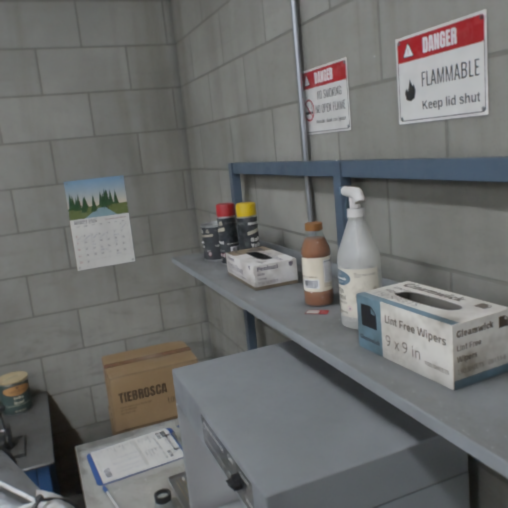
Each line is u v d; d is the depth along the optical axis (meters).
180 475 1.767
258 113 1.916
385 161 1.181
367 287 1.073
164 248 2.824
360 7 1.283
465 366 0.810
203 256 2.004
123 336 2.806
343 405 1.172
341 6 1.353
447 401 0.777
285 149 1.766
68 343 2.708
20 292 2.593
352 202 1.077
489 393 0.788
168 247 2.831
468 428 0.703
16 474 0.616
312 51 1.514
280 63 1.702
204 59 2.346
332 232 1.572
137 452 1.936
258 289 1.464
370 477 0.972
